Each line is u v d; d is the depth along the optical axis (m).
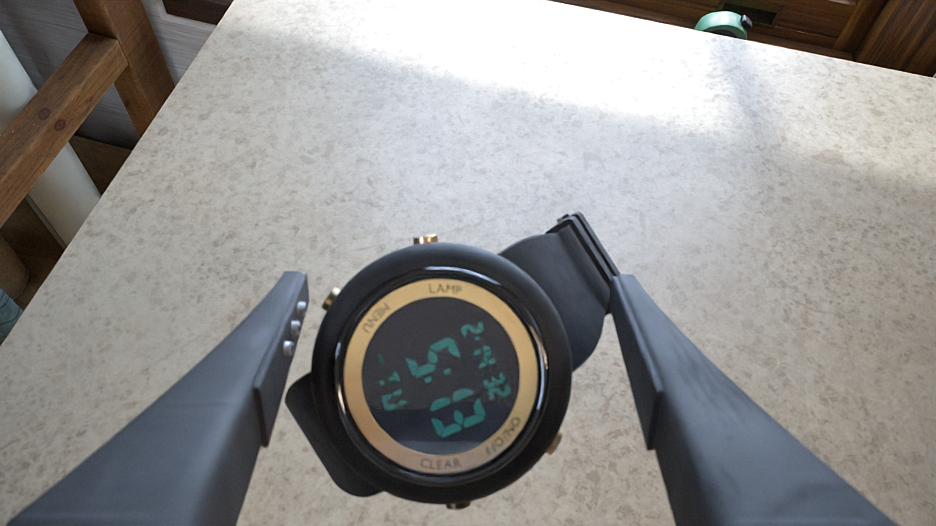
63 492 0.098
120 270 0.388
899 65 0.952
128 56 1.025
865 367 0.374
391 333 0.139
